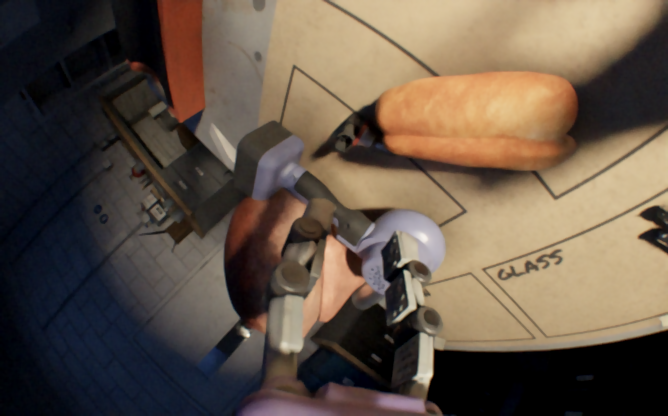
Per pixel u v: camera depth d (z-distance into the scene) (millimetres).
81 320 1714
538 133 117
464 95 140
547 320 259
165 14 245
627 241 136
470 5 130
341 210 284
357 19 189
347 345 1767
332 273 307
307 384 1744
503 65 144
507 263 255
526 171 181
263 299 90
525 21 114
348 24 197
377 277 261
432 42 167
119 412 1479
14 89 678
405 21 167
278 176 282
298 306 77
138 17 328
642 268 130
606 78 96
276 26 242
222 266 2419
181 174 2021
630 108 92
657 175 94
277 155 266
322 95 274
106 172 2372
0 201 1381
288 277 83
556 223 186
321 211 119
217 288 2320
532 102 112
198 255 2388
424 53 177
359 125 248
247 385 2015
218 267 2403
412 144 184
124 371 1689
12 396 900
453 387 1809
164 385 1775
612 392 488
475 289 322
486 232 251
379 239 258
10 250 1571
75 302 1757
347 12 189
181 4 252
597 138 123
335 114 281
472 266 298
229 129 470
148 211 2238
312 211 118
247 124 416
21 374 1109
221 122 472
